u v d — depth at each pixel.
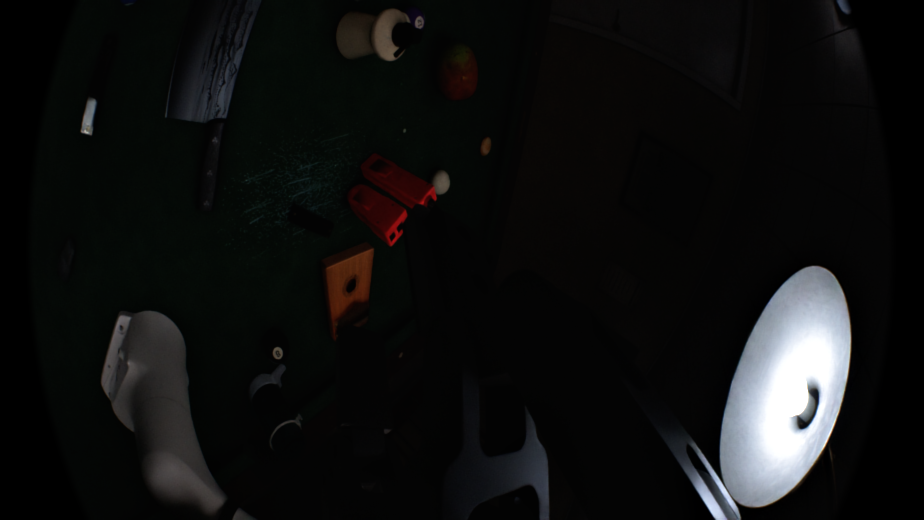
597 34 1.635
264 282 0.421
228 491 0.369
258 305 0.421
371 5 0.392
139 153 0.160
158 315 0.231
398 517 0.070
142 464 0.093
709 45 1.160
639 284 1.974
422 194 0.458
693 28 1.200
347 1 0.353
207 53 0.203
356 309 0.611
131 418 0.123
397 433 2.439
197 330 0.310
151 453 0.109
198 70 0.201
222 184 0.300
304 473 1.673
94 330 0.105
